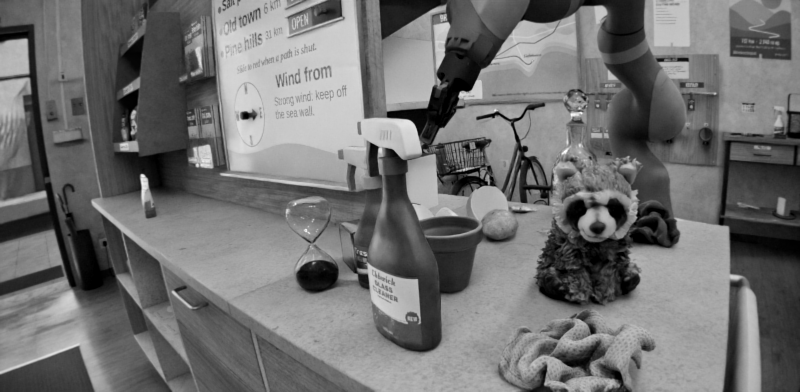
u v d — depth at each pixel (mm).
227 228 1067
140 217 1272
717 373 358
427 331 465
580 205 499
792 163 2201
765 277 2223
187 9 1375
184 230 1072
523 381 388
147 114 1395
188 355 1075
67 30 2559
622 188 487
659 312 499
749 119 2654
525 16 845
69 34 2579
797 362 1389
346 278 704
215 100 1329
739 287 683
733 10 2529
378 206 626
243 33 1102
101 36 1637
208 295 694
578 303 549
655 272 619
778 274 2226
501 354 427
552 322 462
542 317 528
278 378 650
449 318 548
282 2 953
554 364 366
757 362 459
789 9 2238
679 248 704
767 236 2714
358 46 810
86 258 2729
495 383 405
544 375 377
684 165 3080
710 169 2942
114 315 2362
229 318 735
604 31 968
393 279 462
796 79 2339
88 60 1609
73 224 2654
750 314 567
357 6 793
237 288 678
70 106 2687
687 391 344
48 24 2426
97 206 1600
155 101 1413
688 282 568
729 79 2689
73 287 2813
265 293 655
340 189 891
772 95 2492
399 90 989
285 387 640
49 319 2249
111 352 1924
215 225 1106
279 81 1025
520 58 3831
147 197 1234
